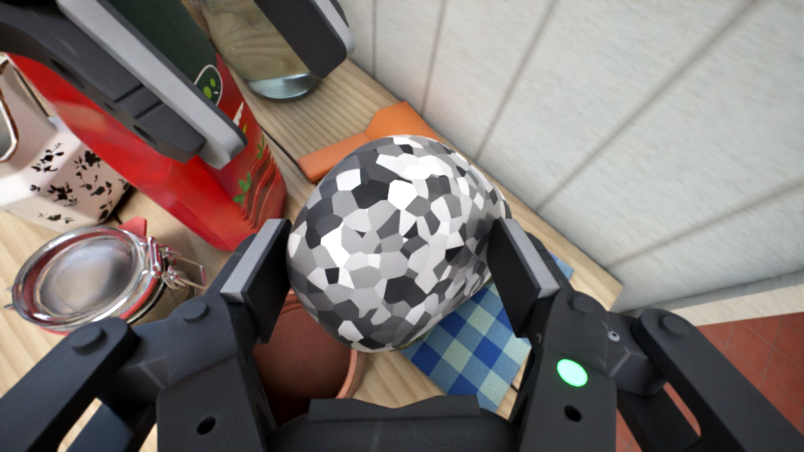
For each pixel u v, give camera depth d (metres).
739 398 0.053
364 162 0.091
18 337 0.229
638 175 0.235
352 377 0.181
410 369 0.250
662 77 0.189
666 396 0.073
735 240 0.214
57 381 0.053
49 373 0.054
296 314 0.246
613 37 0.194
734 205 0.202
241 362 0.055
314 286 0.085
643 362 0.066
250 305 0.076
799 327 1.211
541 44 0.228
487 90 0.289
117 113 0.066
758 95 0.164
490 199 0.114
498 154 0.329
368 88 0.395
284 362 0.236
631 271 0.296
